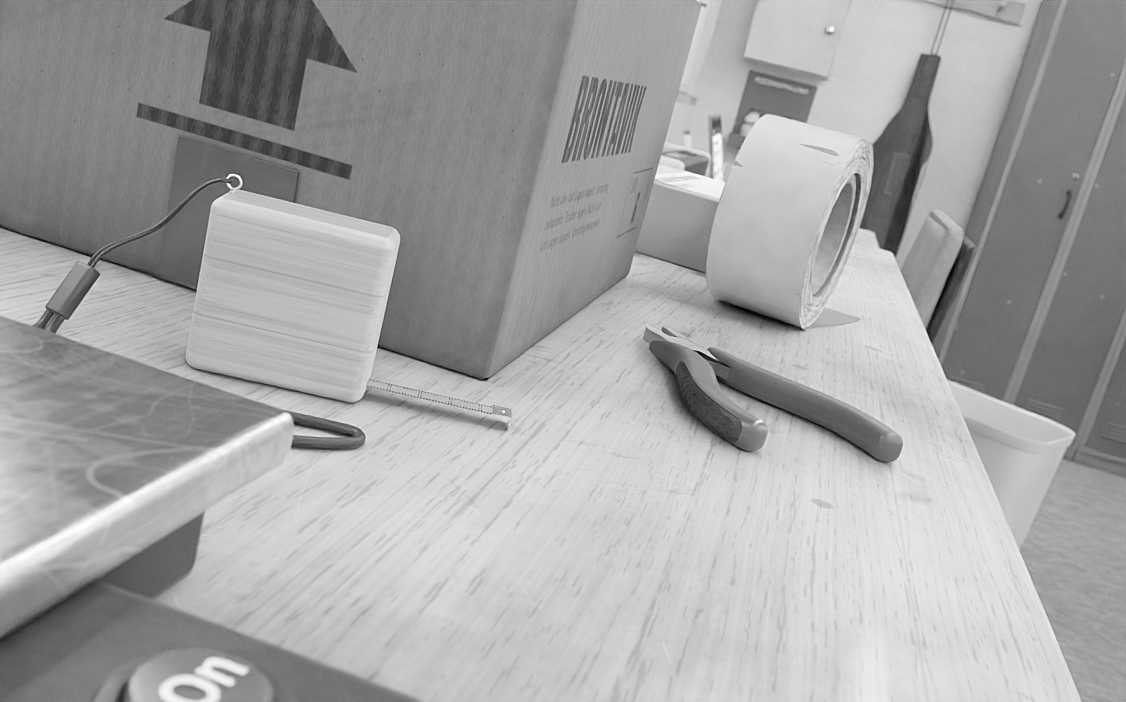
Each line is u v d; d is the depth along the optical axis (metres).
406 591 0.249
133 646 0.154
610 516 0.319
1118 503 3.993
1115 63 4.100
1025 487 2.392
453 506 0.298
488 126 0.390
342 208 0.409
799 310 0.636
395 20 0.391
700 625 0.269
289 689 0.153
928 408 0.549
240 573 0.239
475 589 0.258
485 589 0.259
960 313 4.397
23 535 0.150
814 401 0.466
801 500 0.373
